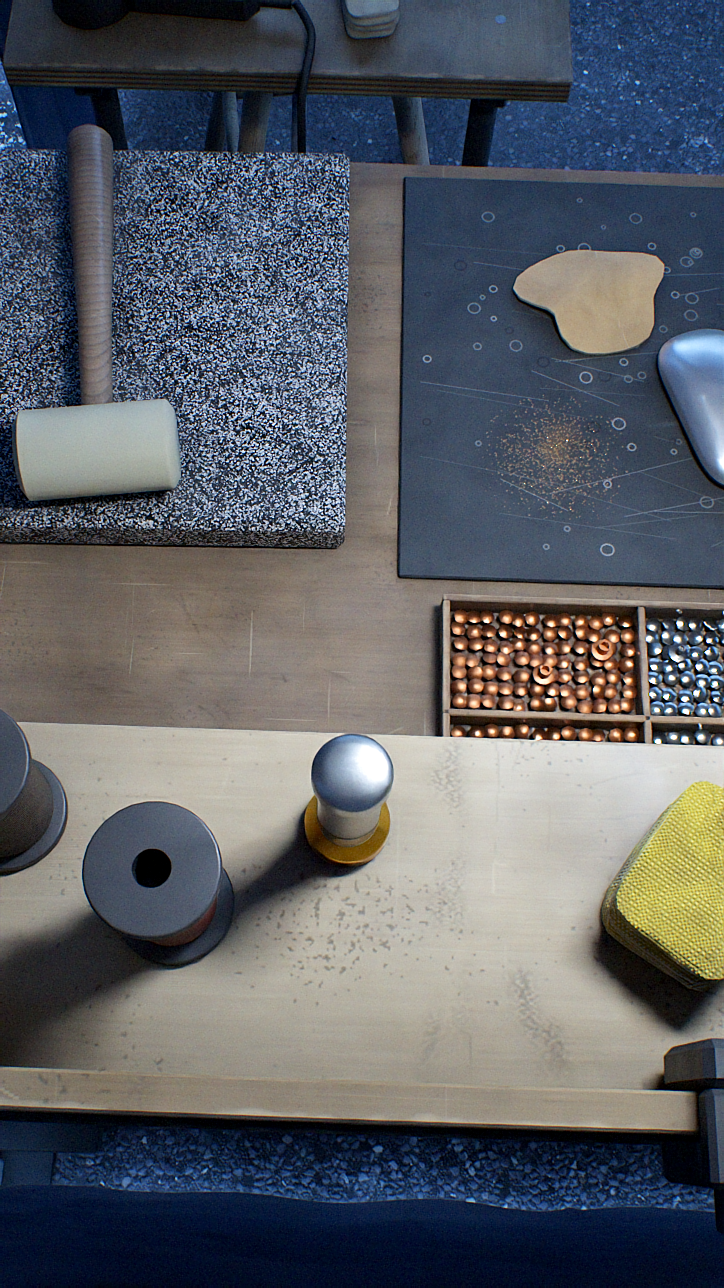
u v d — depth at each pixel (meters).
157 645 0.747
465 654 0.742
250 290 0.799
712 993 0.433
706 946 0.410
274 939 0.439
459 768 0.461
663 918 0.414
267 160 0.835
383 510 0.779
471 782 0.459
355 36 1.114
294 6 1.107
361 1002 0.432
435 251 0.841
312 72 1.107
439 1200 1.374
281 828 0.453
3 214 0.818
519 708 0.723
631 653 0.735
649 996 0.433
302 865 0.448
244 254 0.808
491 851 0.450
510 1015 0.431
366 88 1.121
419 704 0.735
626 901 0.417
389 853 0.450
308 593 0.759
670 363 0.791
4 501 0.746
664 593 0.761
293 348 0.784
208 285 0.800
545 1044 0.427
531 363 0.811
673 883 0.417
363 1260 0.916
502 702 0.725
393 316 0.828
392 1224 1.108
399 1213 1.250
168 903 0.377
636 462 0.787
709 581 0.759
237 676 0.741
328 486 0.751
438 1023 0.430
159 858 0.397
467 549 0.766
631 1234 1.051
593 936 0.440
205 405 0.769
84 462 0.705
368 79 1.111
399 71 1.107
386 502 0.781
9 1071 0.379
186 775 0.459
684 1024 0.430
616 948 0.439
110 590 0.759
